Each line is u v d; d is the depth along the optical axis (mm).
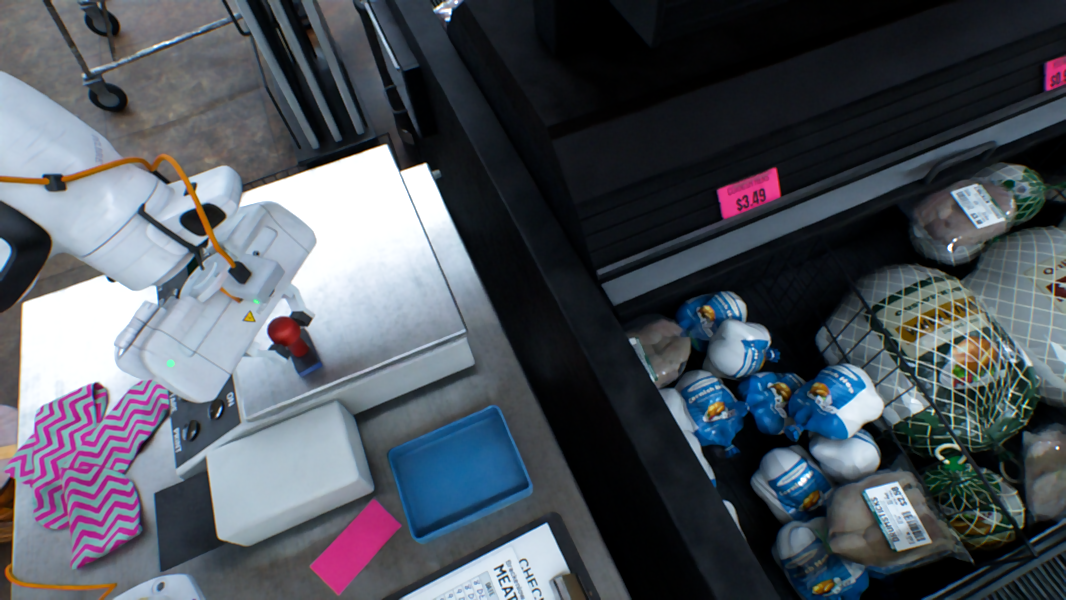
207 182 473
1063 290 986
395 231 715
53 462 686
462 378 725
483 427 689
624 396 665
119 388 737
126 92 2365
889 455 1072
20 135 384
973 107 836
